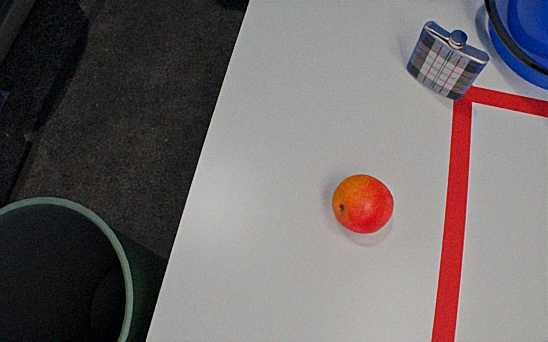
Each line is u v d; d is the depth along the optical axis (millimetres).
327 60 622
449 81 555
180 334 500
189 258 532
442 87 574
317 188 555
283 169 566
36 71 1633
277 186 559
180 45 1632
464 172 551
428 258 516
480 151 560
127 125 1523
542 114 574
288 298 509
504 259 509
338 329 493
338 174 560
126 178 1451
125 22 1690
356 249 525
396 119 583
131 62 1618
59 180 1462
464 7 645
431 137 571
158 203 1414
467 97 589
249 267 524
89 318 1084
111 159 1479
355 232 502
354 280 512
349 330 492
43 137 1526
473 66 506
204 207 554
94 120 1538
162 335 501
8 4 1641
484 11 641
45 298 898
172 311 510
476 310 491
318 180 558
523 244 514
